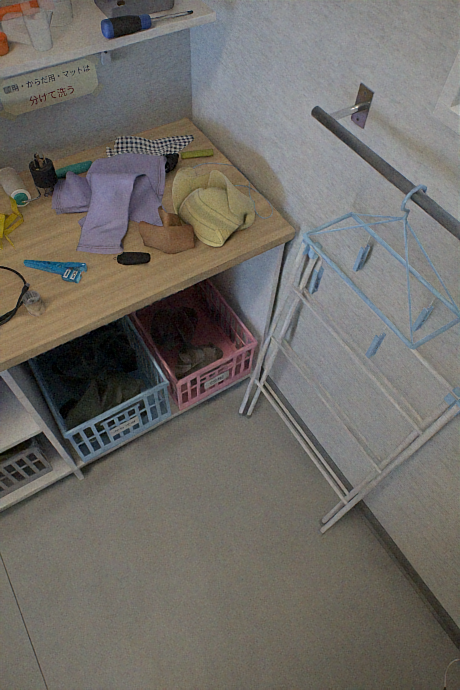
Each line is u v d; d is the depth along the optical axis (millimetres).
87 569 1539
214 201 1115
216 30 1145
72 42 929
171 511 1643
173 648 1431
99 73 1203
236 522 1629
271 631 1462
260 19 993
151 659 1415
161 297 1095
